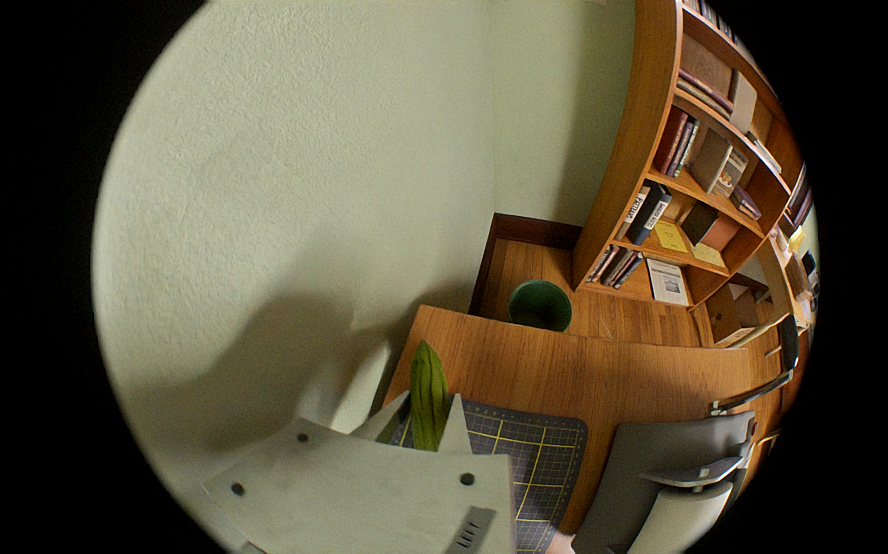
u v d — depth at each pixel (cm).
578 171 83.3
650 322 88.8
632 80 38.9
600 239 78.8
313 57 8.1
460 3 22.4
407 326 32.8
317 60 8.5
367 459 6.9
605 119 59.5
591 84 50.8
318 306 15.1
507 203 112.4
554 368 22.4
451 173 40.1
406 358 25.3
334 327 17.2
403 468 6.7
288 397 11.8
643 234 63.4
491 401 21.4
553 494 13.5
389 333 27.5
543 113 68.0
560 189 94.5
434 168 32.1
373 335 23.7
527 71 55.9
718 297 71.1
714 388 13.5
